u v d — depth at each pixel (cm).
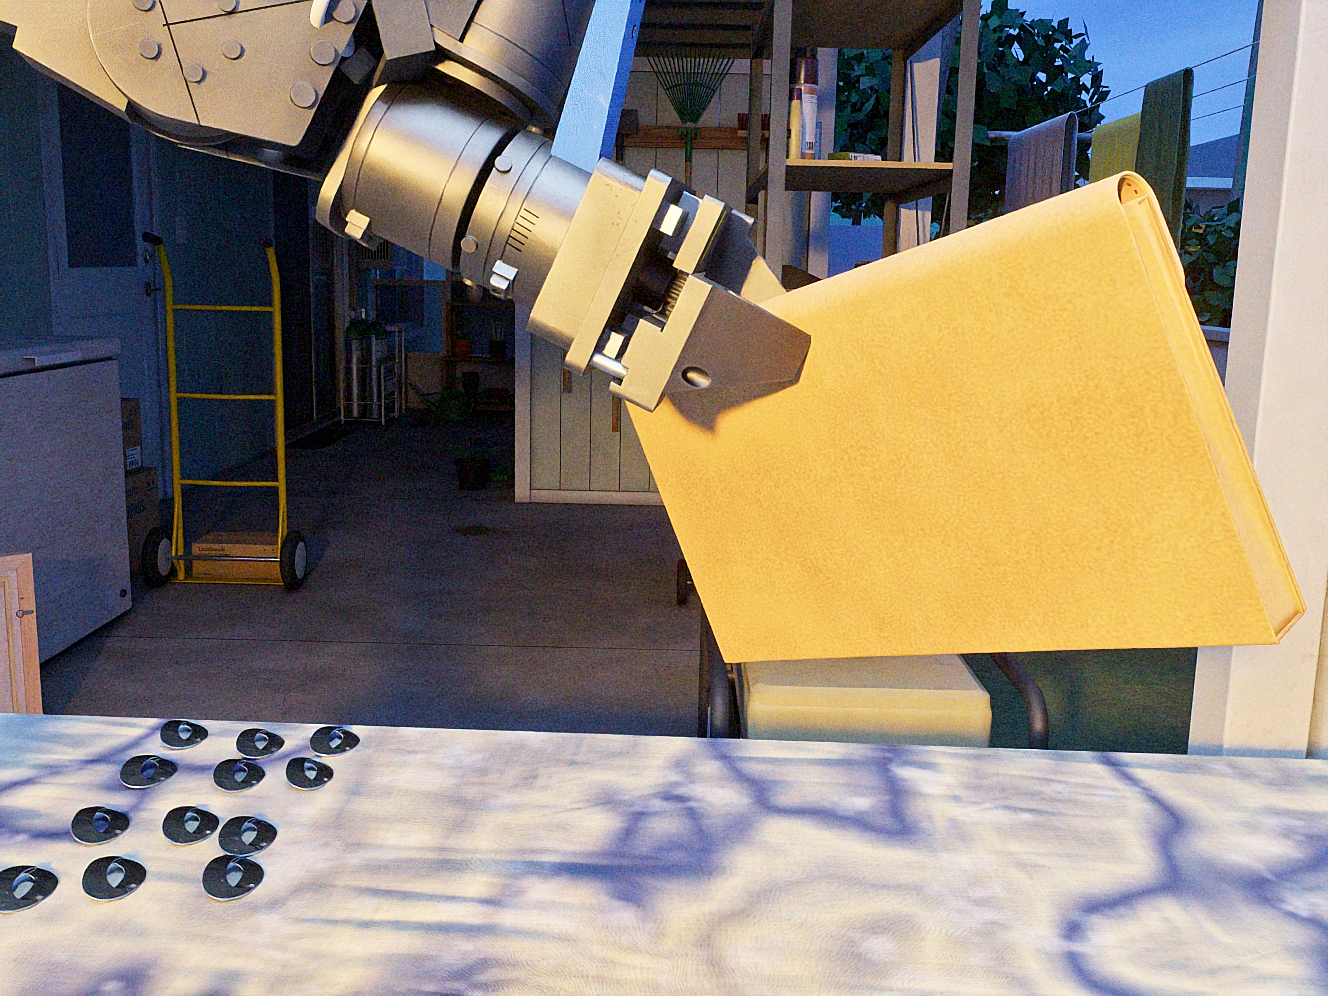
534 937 71.9
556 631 384.8
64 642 342.3
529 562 473.0
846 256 951.9
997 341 37.5
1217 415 35.1
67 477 341.8
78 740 99.5
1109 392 35.5
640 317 44.6
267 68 40.6
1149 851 84.5
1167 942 73.0
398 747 99.5
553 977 67.9
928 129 338.2
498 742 101.1
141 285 546.3
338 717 308.3
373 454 727.5
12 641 281.4
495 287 44.0
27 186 447.2
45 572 331.0
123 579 378.4
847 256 951.9
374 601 413.9
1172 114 388.1
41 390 326.6
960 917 75.3
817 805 90.6
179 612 395.9
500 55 43.2
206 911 73.9
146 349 553.0
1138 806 91.7
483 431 837.9
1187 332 34.8
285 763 95.9
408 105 43.5
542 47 43.8
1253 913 76.6
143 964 68.3
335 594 421.4
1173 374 33.9
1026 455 38.3
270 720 305.2
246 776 92.1
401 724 304.6
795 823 87.5
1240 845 85.7
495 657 358.1
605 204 41.5
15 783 91.1
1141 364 34.5
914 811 89.9
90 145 499.4
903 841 85.2
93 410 356.3
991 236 36.6
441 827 85.6
